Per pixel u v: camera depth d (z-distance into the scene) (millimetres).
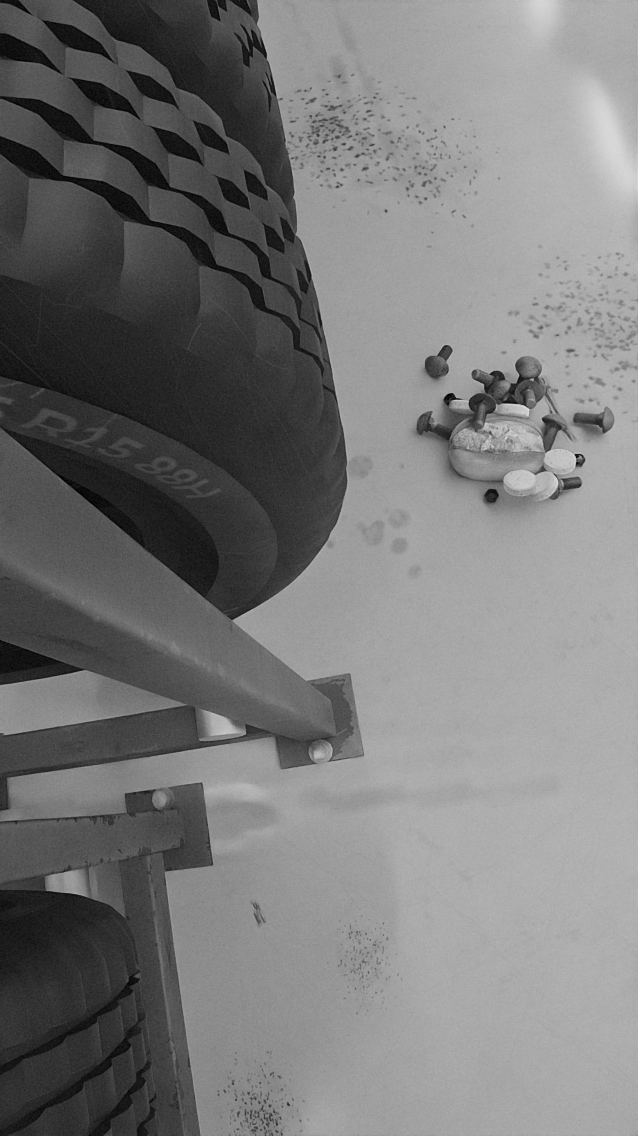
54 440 270
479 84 1021
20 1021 301
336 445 361
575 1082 663
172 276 235
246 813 784
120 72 245
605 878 714
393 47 1068
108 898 779
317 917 745
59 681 856
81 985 352
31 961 330
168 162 261
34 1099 301
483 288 918
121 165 229
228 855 775
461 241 943
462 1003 701
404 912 734
